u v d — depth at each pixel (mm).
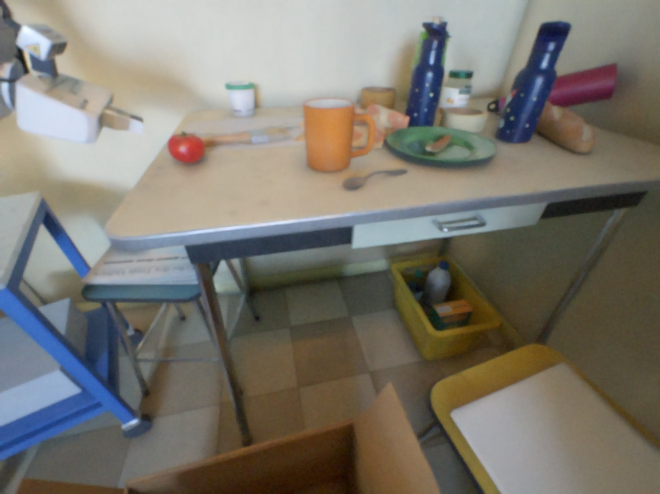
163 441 822
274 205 381
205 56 761
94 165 862
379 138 567
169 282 683
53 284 1075
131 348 809
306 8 746
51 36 345
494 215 486
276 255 1215
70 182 877
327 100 469
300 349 1058
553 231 857
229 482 569
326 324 1148
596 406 459
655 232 626
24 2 637
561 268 847
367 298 1258
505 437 424
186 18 709
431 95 606
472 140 559
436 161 500
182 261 719
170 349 1057
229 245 427
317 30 779
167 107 813
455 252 1346
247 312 1195
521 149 559
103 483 746
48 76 364
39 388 652
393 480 426
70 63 714
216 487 568
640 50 612
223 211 369
